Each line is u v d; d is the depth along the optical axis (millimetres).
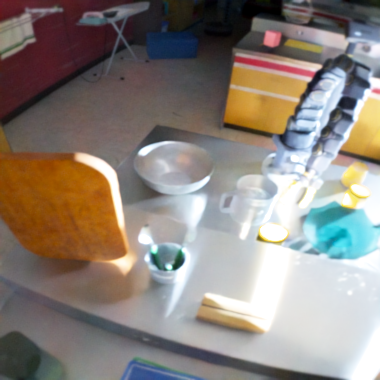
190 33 4244
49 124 2993
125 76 3778
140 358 766
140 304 745
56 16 2908
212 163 1183
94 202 617
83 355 762
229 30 4956
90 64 3894
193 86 3646
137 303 746
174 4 4450
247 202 1027
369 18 4106
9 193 598
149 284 785
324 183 1287
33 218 667
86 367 737
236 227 1107
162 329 701
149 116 3143
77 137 2856
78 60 3638
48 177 559
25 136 2846
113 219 663
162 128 1500
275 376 729
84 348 777
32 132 2893
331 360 647
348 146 2710
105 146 2777
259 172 1313
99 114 3140
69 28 3200
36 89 3198
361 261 939
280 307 753
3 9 2230
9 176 557
